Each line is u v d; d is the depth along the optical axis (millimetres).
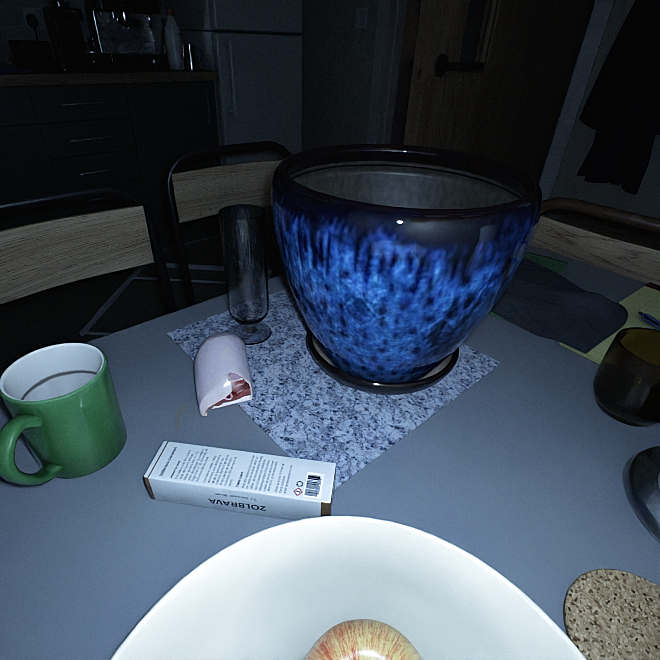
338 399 478
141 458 406
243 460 368
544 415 471
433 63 1131
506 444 435
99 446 379
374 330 395
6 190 1882
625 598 311
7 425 322
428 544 262
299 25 2385
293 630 268
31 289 781
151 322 596
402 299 361
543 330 606
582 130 1746
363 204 330
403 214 322
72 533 344
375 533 270
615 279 755
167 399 472
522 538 353
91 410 358
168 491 360
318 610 274
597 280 750
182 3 2243
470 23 3533
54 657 276
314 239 359
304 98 2846
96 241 821
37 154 1899
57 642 282
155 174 2272
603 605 307
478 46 1285
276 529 262
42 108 1840
